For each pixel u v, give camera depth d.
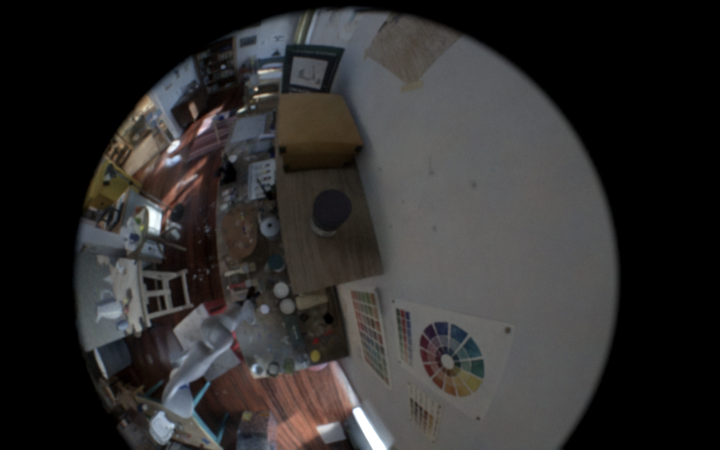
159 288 1.132
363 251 0.384
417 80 0.089
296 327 0.883
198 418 0.756
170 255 1.208
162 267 1.154
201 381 1.296
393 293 0.381
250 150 0.760
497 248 0.124
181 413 0.155
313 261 0.349
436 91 0.084
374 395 0.718
